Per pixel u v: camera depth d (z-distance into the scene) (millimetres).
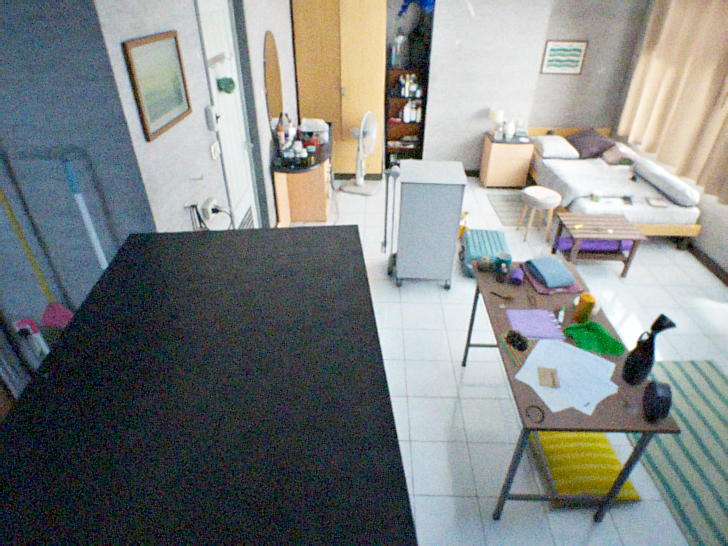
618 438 2353
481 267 2338
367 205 4737
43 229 1797
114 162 1625
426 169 3194
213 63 2592
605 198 3940
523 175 4975
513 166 4921
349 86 4709
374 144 4803
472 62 4710
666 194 3987
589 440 2241
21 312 2055
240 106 3135
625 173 4448
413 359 2847
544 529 1964
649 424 1548
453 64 4728
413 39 4894
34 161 1633
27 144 1597
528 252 3941
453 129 5114
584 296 1941
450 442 2340
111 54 1432
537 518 2006
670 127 3971
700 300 3358
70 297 1993
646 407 1576
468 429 2407
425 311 3252
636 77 4536
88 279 1932
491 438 2359
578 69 4990
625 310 3259
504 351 1855
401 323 3141
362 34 4426
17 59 1434
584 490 2033
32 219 1772
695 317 3190
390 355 2877
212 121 2276
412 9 4731
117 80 1472
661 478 2152
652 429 1531
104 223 1772
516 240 4119
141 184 1671
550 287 2187
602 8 4652
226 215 2622
